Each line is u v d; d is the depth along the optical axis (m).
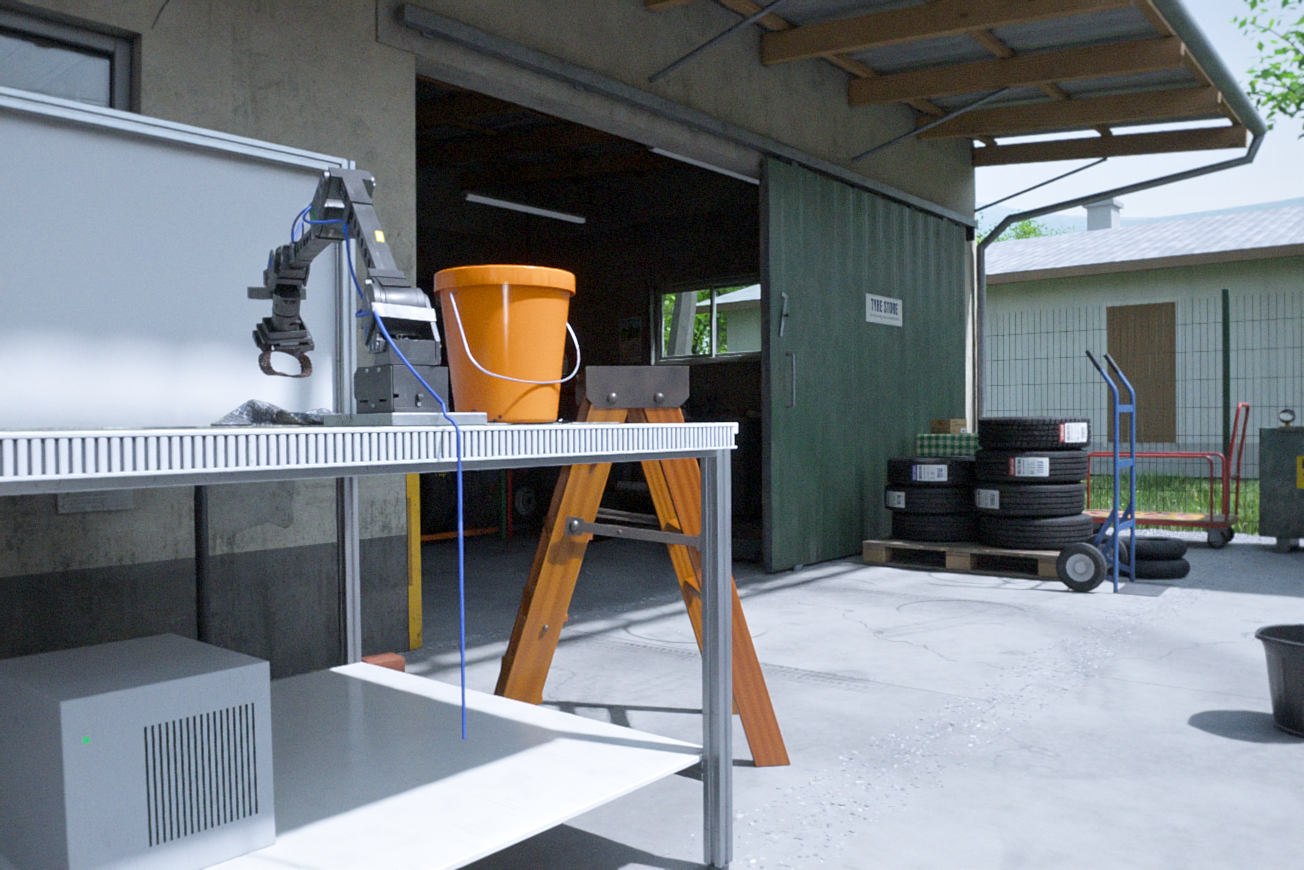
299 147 3.461
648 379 2.437
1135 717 2.842
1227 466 6.370
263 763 1.474
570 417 10.887
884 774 2.429
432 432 1.299
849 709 2.991
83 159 2.153
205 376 2.380
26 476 0.922
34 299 2.080
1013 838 2.032
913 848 1.997
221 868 1.403
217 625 3.242
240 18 3.283
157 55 3.072
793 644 3.885
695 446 1.742
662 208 10.003
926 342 7.164
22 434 0.919
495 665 3.591
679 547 2.922
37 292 2.084
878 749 2.618
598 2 4.630
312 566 3.512
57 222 2.114
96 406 2.182
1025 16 4.696
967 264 7.945
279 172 2.527
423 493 7.418
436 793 1.705
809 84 6.081
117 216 2.214
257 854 1.452
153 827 1.344
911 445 6.988
